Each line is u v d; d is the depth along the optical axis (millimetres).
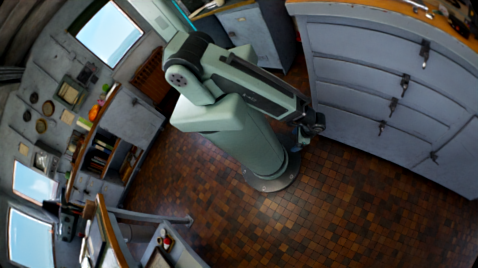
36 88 790
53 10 518
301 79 1431
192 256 797
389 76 349
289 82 1482
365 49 343
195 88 395
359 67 417
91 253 455
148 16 390
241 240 1028
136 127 1772
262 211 1071
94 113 1378
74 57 1124
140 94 2080
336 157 992
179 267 821
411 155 522
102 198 671
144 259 964
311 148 1113
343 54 420
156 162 1884
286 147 1163
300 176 1062
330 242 757
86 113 1513
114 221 644
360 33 310
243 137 604
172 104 2325
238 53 543
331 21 348
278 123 1340
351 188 850
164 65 359
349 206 806
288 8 361
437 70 171
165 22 417
